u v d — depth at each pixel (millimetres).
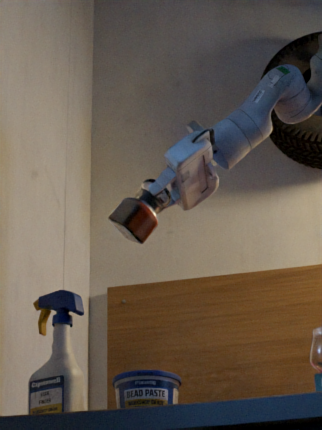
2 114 2087
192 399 2321
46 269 2236
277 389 2283
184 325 2398
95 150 2675
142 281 2494
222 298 2403
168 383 1679
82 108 2646
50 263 2266
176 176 1771
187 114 2653
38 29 2371
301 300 2355
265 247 2454
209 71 2690
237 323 2369
